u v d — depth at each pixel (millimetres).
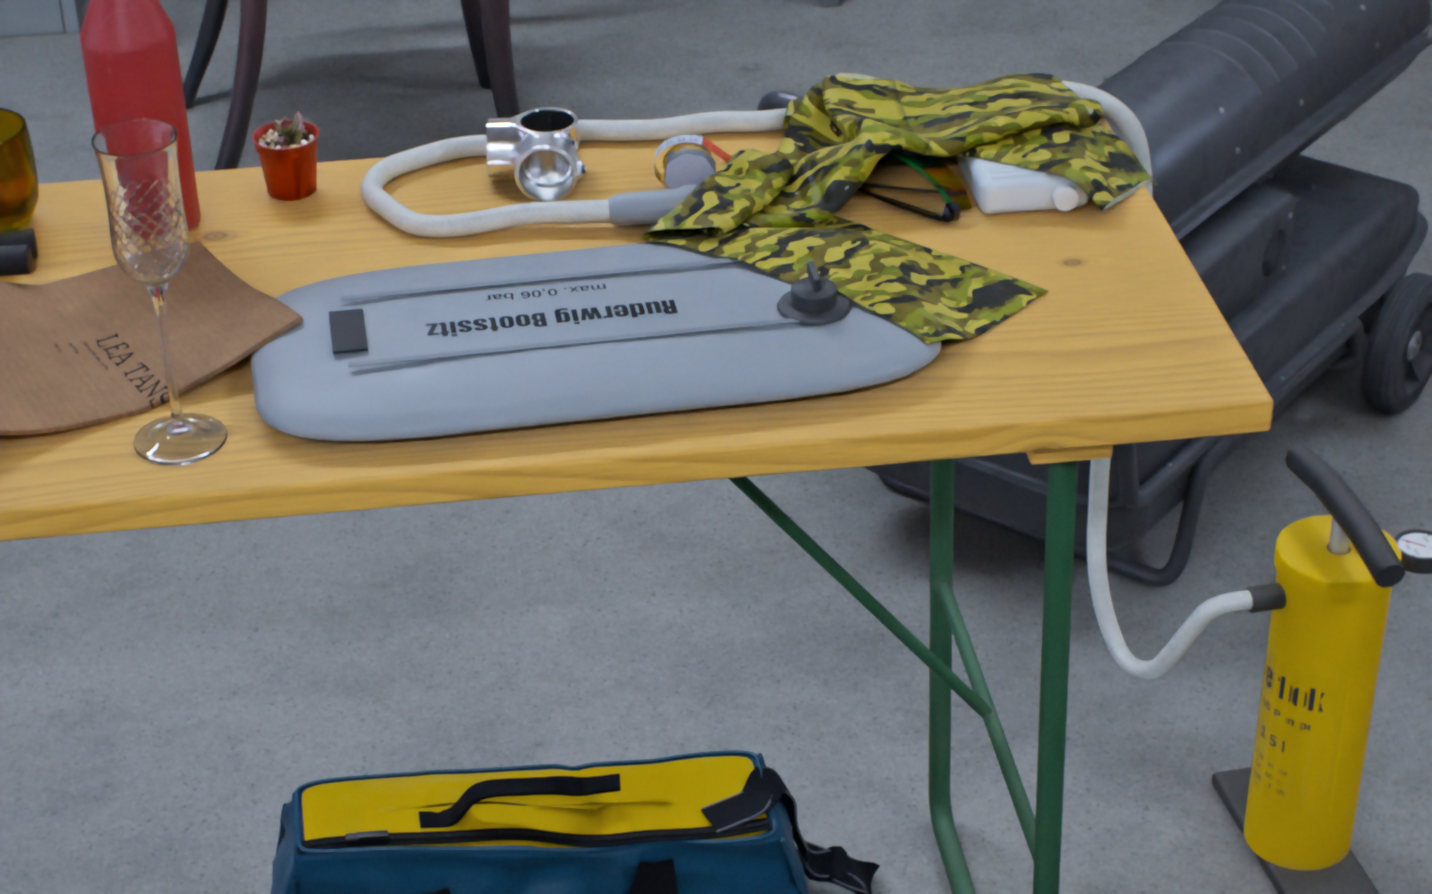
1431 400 3314
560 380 1867
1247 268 2951
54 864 2664
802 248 2000
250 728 2837
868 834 2665
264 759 2793
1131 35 4254
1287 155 3035
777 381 1871
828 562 2213
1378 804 2680
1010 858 2629
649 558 3079
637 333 1906
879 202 2141
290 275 2069
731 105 4083
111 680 2915
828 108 2206
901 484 3161
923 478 2970
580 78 4181
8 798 2752
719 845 2418
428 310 1947
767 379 1871
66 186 2207
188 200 2119
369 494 1833
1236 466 3203
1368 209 3178
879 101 2220
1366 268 3163
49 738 2833
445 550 3105
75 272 2083
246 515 1832
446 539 3123
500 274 1992
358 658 2935
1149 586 3003
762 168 2133
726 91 4125
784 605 2994
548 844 2399
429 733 2821
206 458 1853
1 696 2897
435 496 1840
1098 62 4173
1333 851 2571
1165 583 2980
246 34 3626
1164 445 2849
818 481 3203
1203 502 3140
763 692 2863
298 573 3075
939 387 1903
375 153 3981
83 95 4184
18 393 1898
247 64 3646
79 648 2966
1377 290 3198
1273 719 2506
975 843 2649
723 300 1949
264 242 2115
